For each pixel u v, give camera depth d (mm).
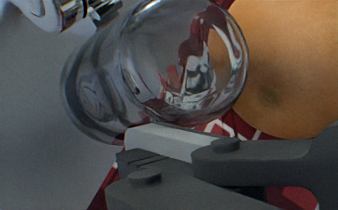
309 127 299
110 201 107
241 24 281
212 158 121
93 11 176
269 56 276
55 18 174
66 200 285
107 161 295
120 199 104
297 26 274
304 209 343
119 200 104
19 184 277
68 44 291
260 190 125
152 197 103
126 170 147
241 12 283
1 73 276
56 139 285
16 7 206
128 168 146
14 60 279
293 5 277
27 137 279
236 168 119
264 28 276
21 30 281
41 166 281
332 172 114
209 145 130
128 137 160
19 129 278
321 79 278
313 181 115
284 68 277
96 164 293
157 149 150
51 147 284
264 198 127
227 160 119
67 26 179
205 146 130
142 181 108
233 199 98
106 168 295
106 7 177
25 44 282
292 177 116
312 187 116
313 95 282
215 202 98
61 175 285
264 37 276
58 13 173
